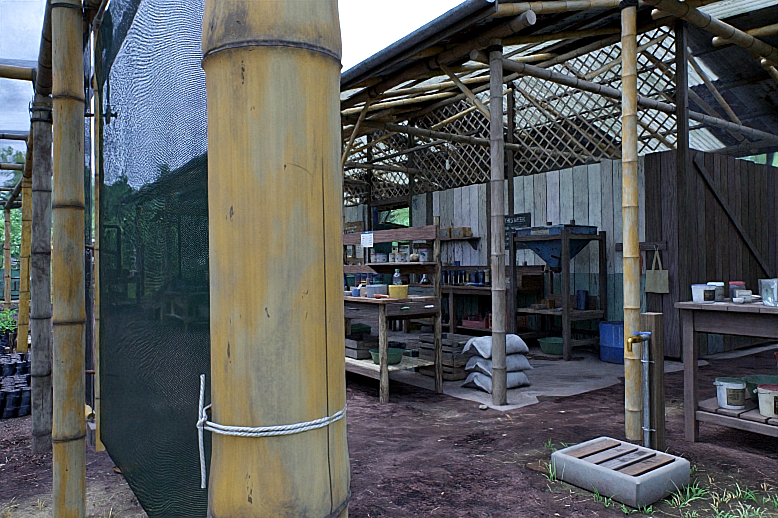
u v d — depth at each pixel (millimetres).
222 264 380
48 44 2462
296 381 374
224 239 378
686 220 5589
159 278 1099
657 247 5815
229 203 375
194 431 907
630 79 3265
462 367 4946
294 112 375
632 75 3262
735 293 3363
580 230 6105
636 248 3249
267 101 370
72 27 1806
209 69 389
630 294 3249
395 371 5382
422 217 9100
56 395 1781
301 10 376
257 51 368
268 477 368
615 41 6236
